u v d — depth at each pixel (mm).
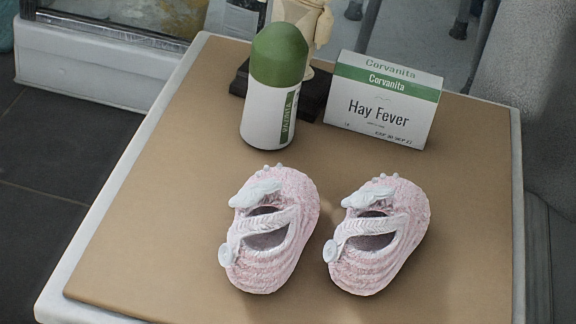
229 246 460
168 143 576
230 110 617
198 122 600
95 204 525
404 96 588
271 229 468
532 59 732
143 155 561
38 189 1158
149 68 1269
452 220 557
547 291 979
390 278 494
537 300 988
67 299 460
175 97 620
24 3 1257
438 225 551
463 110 667
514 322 499
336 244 474
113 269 476
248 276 465
